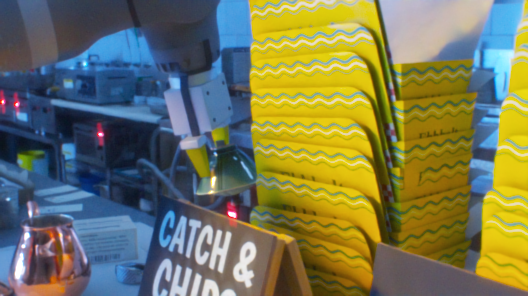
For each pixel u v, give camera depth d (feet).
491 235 1.945
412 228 2.288
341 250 2.338
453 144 2.355
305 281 2.124
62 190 7.025
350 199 2.287
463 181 2.442
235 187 3.303
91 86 14.426
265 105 2.556
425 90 2.234
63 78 15.421
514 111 1.834
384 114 2.197
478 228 2.543
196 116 3.263
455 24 2.452
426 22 2.586
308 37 2.327
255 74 2.585
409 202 2.244
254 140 2.657
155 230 2.518
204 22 3.147
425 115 2.229
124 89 14.658
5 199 5.658
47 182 7.423
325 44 2.282
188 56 3.160
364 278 2.305
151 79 16.162
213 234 2.246
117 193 15.095
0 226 5.686
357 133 2.227
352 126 2.232
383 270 1.983
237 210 10.572
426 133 2.254
